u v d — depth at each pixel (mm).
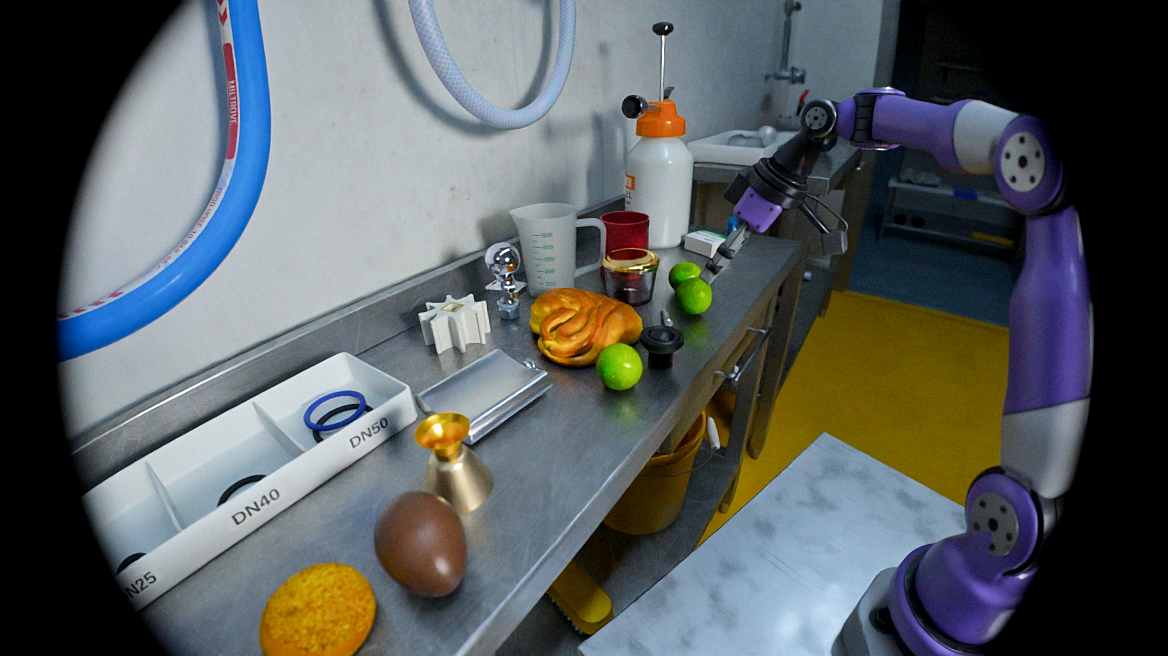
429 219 681
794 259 850
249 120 376
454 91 531
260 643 241
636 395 475
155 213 397
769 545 482
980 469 1312
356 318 556
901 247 3123
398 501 294
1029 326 231
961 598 269
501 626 289
